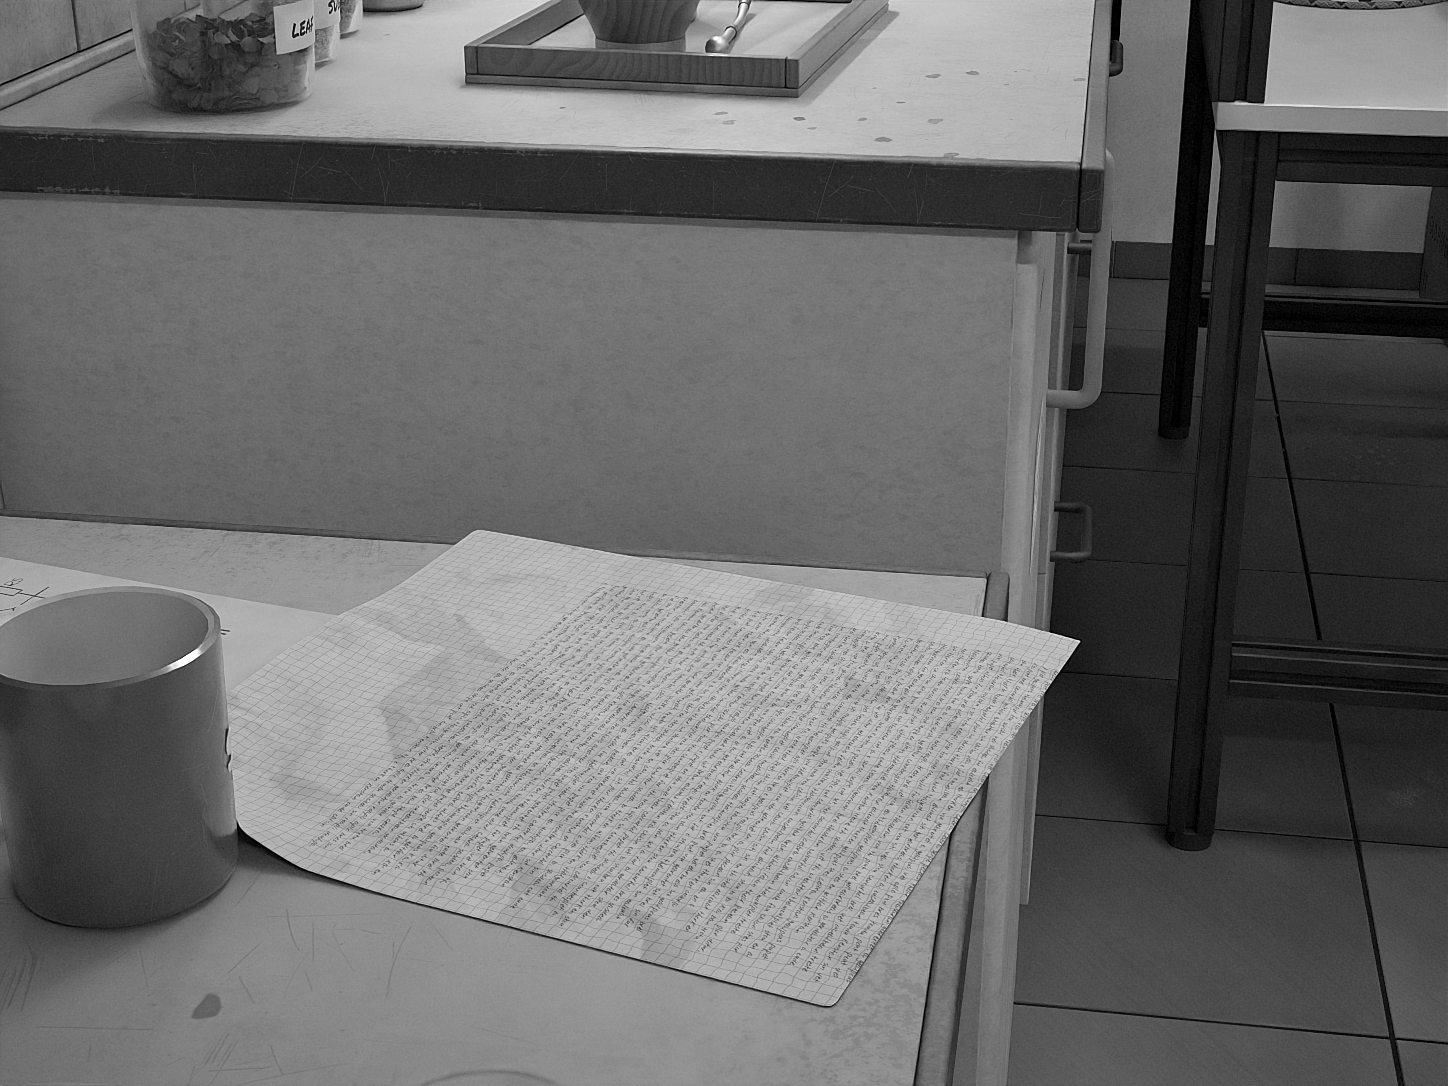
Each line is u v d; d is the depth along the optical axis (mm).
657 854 769
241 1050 667
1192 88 3083
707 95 1243
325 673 894
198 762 721
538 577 990
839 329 1145
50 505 1265
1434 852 2195
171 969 707
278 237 1177
